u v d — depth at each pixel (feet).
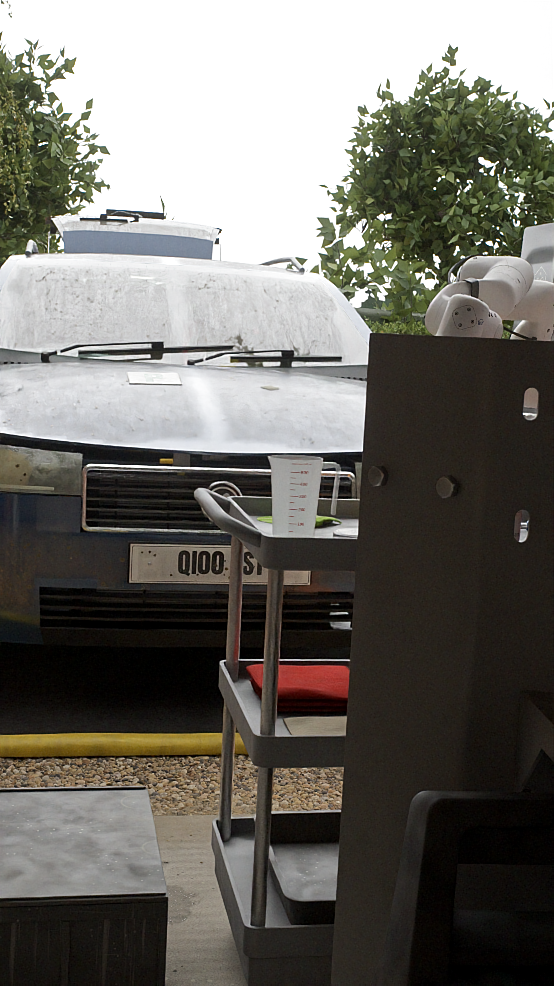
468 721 2.836
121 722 11.640
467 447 2.783
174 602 12.257
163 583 11.376
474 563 2.792
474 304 7.033
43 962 6.179
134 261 17.366
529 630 2.819
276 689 6.275
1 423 12.003
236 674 7.597
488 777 2.856
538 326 8.385
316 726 6.749
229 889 6.946
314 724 6.776
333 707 7.096
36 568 11.327
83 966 6.220
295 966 6.477
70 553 11.313
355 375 15.652
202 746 10.894
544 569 2.804
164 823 9.343
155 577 11.360
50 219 25.345
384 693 3.006
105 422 12.111
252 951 6.394
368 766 3.058
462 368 2.783
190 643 11.743
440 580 2.859
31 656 13.763
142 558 11.315
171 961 7.316
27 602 11.404
